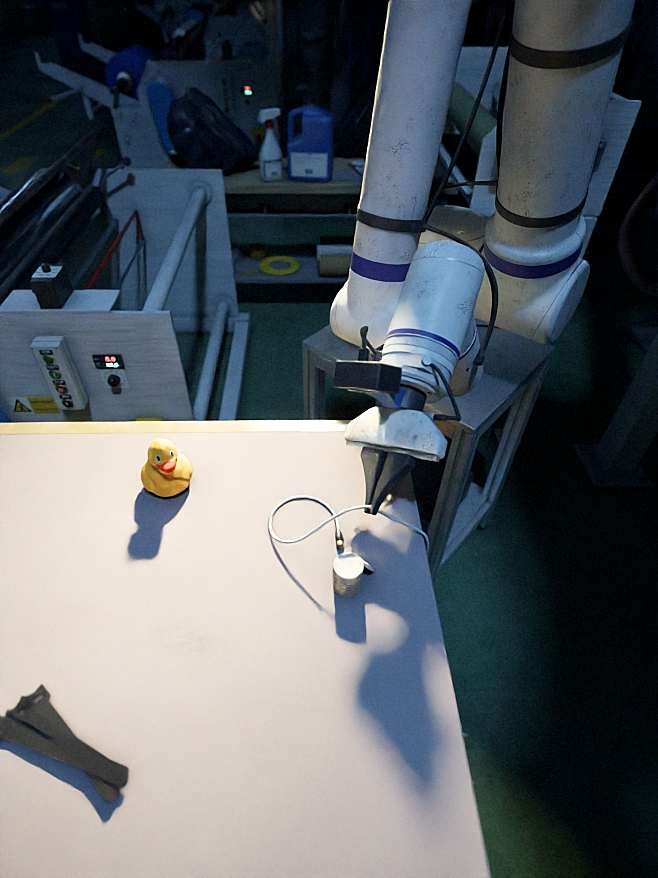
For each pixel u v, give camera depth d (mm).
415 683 564
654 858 1060
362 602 631
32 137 4718
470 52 1770
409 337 645
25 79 6569
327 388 2150
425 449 615
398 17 609
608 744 1210
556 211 764
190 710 541
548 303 886
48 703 540
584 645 1379
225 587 643
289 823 473
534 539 1622
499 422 2013
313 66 7516
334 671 572
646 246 3204
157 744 518
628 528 1657
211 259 2216
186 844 461
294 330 2464
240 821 474
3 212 1243
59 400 1339
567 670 1331
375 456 661
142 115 3146
